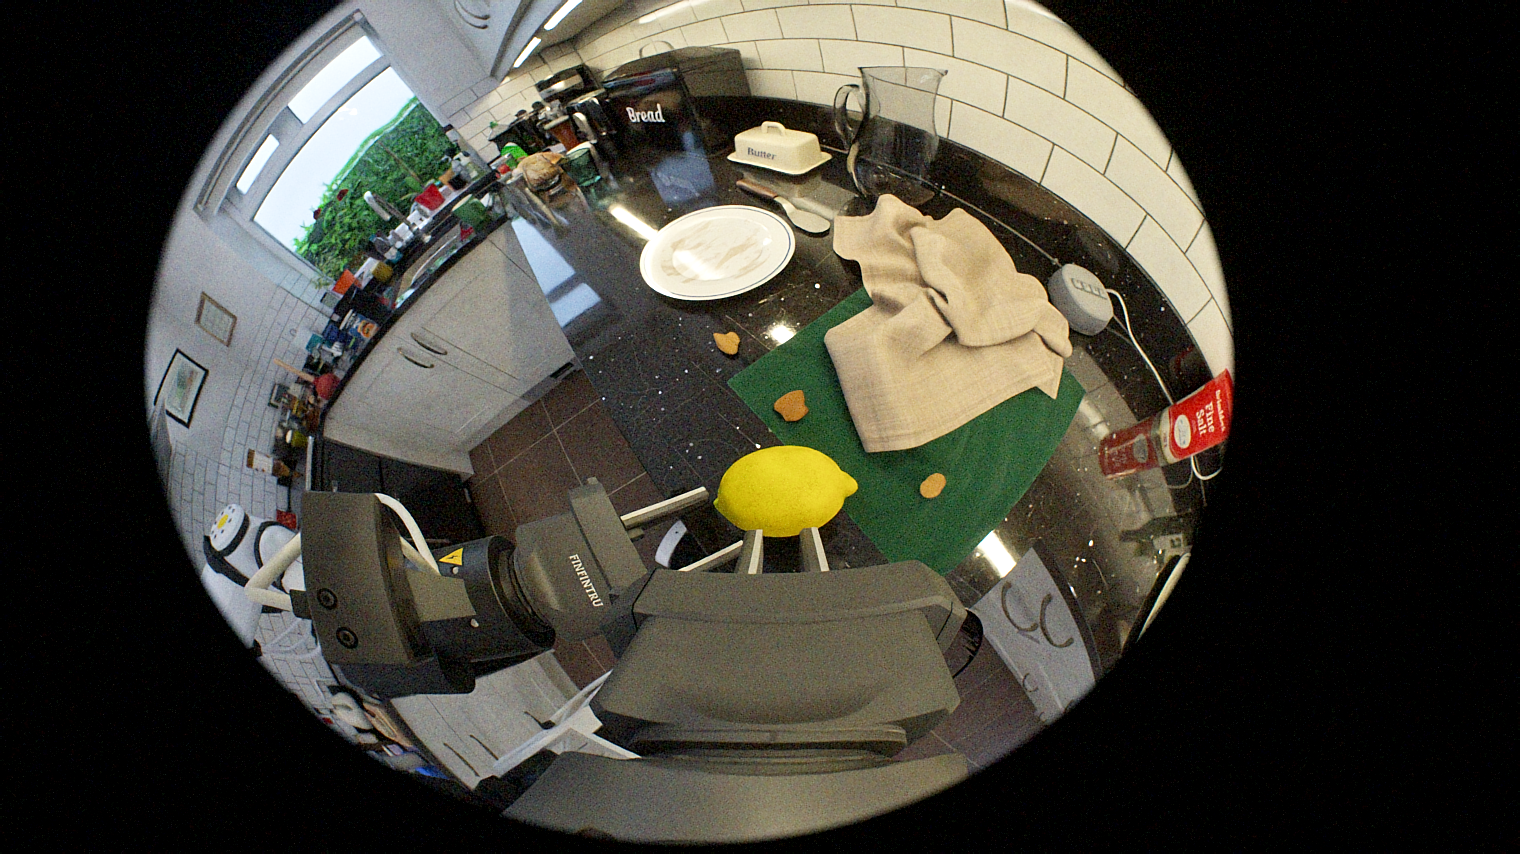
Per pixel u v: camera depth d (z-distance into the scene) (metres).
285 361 0.823
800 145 0.393
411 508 0.910
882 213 0.305
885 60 0.215
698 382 0.316
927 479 0.205
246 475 0.398
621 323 0.383
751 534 0.141
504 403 1.371
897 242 0.298
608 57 0.642
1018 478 0.175
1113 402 0.144
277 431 0.577
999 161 0.221
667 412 0.310
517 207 0.726
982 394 0.220
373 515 0.061
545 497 1.281
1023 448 0.184
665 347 0.347
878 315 0.289
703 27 0.347
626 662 0.051
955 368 0.239
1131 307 0.132
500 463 1.439
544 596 0.123
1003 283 0.233
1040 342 0.200
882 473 0.226
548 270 0.496
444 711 0.254
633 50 0.545
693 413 0.302
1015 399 0.205
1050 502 0.149
